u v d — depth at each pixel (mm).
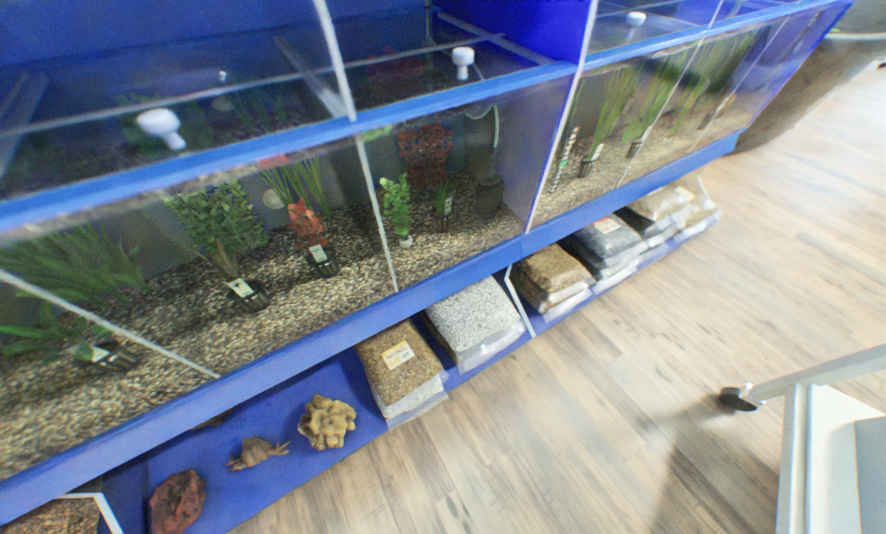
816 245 1112
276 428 691
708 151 928
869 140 1574
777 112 1277
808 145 1542
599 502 647
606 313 933
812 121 1700
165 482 572
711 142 892
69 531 537
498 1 455
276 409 717
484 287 754
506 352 805
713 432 730
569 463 690
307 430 624
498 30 479
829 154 1491
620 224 855
